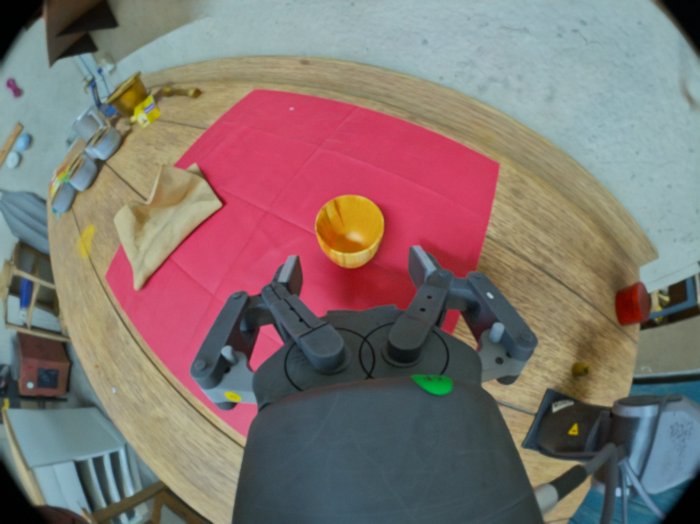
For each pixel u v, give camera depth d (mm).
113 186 299
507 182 270
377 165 274
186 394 185
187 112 356
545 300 214
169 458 151
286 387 65
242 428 176
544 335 200
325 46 273
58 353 724
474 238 240
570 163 219
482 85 227
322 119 309
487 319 92
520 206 257
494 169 276
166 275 231
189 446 162
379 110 316
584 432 94
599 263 227
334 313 100
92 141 291
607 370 171
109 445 527
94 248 250
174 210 259
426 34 197
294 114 317
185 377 191
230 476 153
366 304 219
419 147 286
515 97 212
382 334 85
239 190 267
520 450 155
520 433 164
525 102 209
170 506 455
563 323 203
